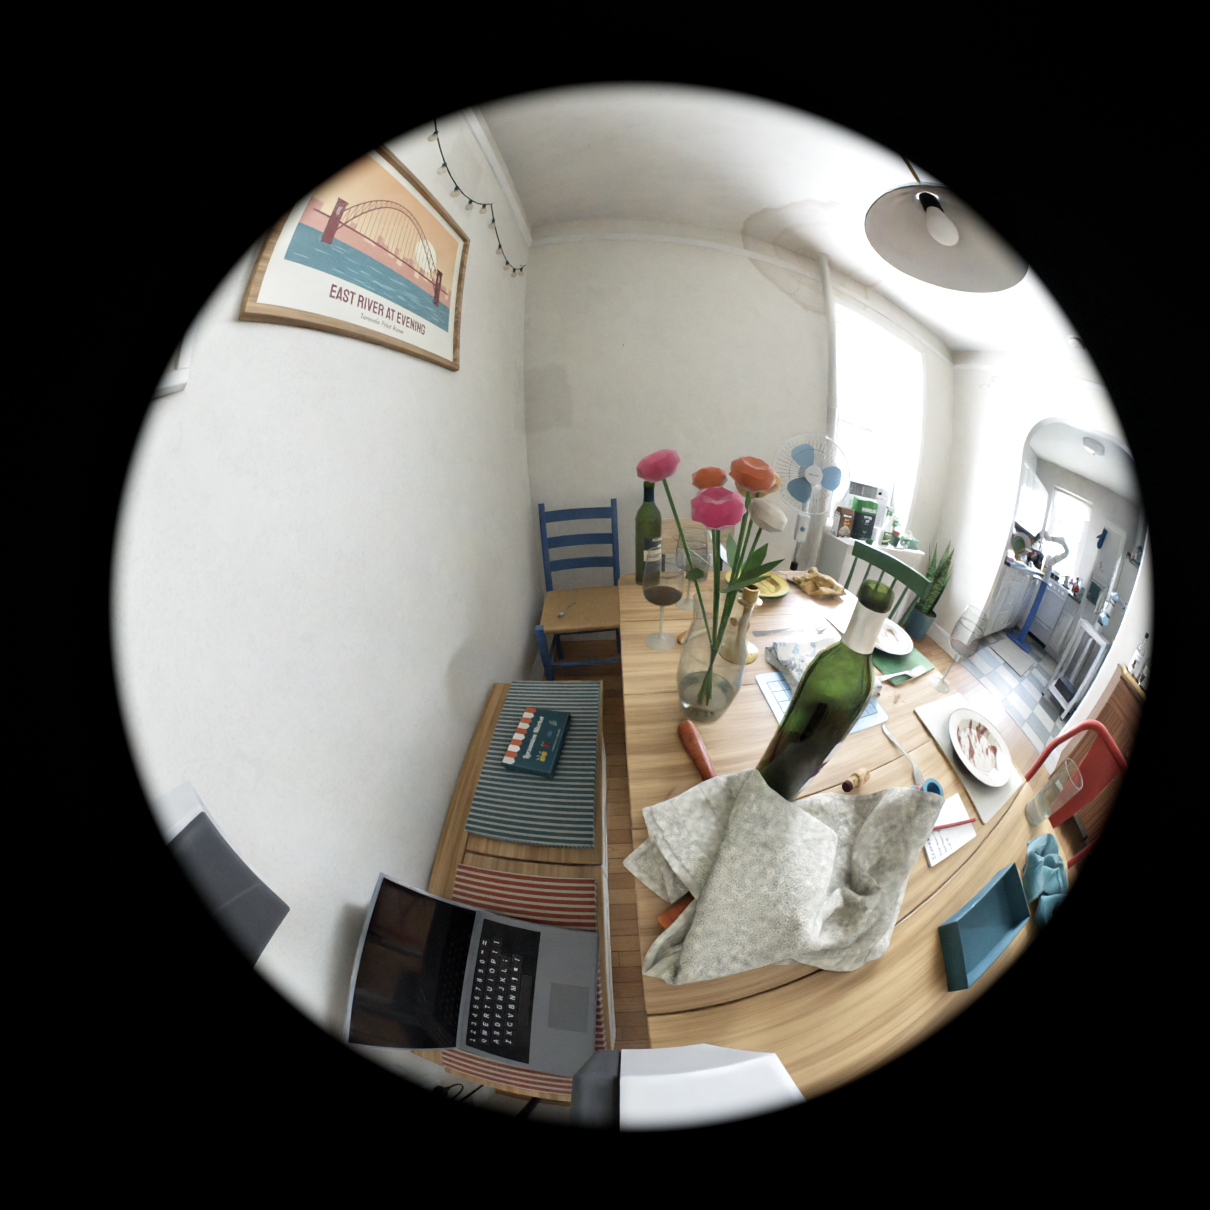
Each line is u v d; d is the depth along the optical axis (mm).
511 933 264
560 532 1536
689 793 305
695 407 1244
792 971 103
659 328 1021
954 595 1470
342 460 278
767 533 1601
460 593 737
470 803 533
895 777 282
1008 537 867
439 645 617
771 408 1237
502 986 163
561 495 1437
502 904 321
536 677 1451
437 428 541
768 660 549
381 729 374
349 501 314
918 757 296
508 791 549
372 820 279
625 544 1596
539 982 187
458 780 582
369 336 215
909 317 729
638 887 222
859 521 1434
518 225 487
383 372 303
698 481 332
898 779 277
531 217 517
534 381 1126
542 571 1641
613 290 894
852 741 361
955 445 1168
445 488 626
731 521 213
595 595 1449
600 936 305
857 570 1477
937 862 136
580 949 257
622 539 1580
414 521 511
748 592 506
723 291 891
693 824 273
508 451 1058
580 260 774
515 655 1182
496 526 995
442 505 622
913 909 103
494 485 951
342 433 261
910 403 1185
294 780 160
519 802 528
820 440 1315
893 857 155
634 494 1462
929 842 167
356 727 313
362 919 138
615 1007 281
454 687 669
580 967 225
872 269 505
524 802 530
